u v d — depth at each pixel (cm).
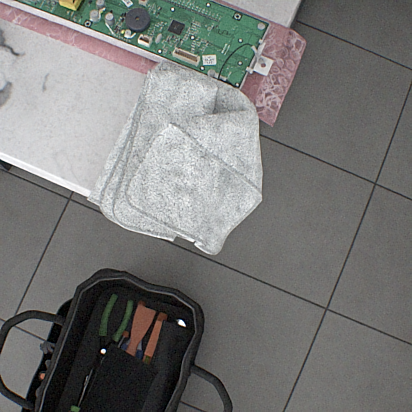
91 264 175.6
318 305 173.9
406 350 171.4
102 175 83.1
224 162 82.3
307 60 187.1
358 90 185.4
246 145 83.2
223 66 84.4
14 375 169.8
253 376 170.1
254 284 174.8
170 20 86.4
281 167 180.9
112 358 164.1
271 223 177.9
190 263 175.8
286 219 178.1
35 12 87.4
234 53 85.5
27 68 87.4
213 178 82.6
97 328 170.8
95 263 175.7
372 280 175.0
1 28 88.6
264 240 177.0
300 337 172.1
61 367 159.2
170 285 174.6
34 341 171.6
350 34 188.8
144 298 172.3
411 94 185.4
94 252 176.2
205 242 87.0
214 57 85.3
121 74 87.2
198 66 85.1
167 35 85.9
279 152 181.7
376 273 175.4
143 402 161.3
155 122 83.4
